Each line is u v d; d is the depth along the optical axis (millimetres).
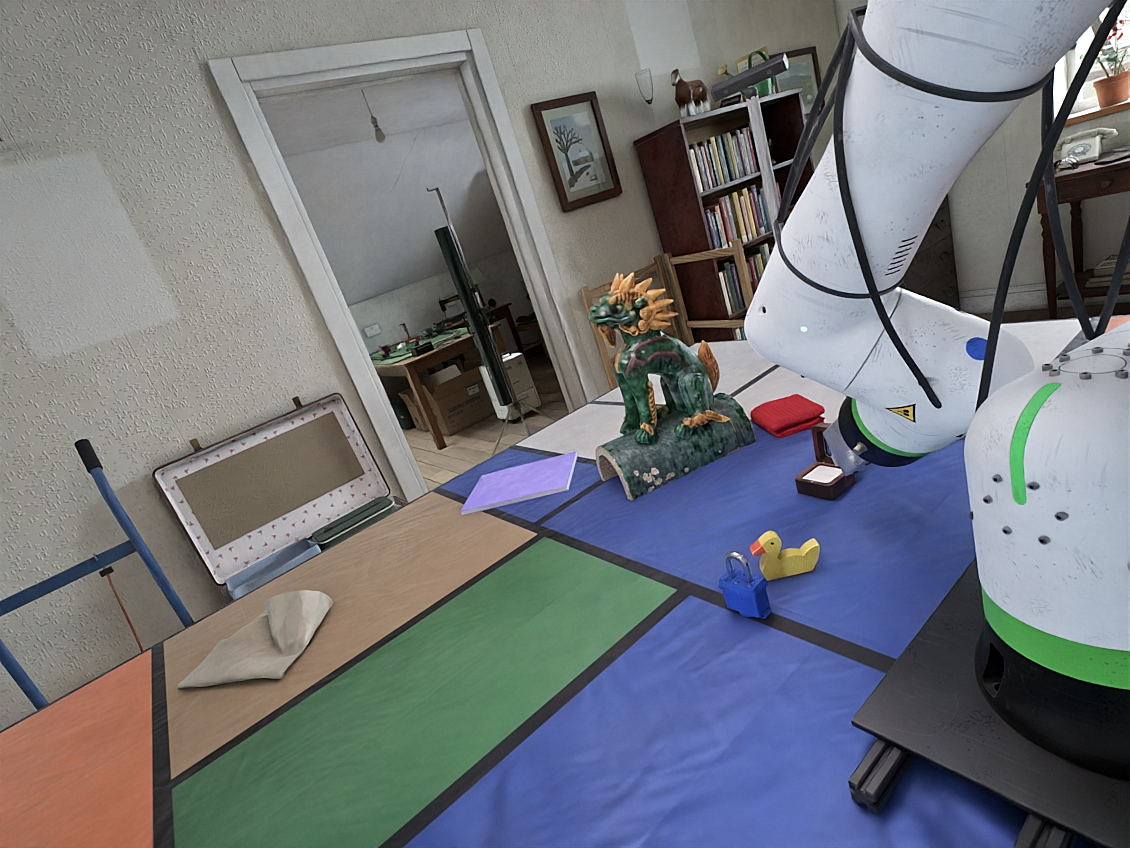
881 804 423
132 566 1685
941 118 340
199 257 1724
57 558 1589
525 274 2443
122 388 1643
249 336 1813
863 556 681
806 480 830
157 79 1637
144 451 1682
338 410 1961
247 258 1794
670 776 504
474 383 4960
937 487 756
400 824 548
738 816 454
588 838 477
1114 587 336
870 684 523
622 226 2622
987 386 412
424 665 763
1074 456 323
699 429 1032
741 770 488
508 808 526
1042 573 361
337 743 679
